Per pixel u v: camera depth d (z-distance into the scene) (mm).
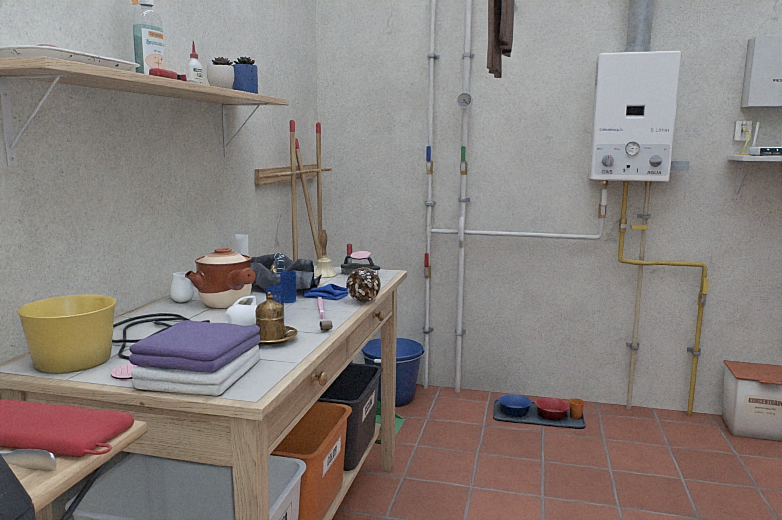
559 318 2868
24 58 1093
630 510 2041
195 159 1938
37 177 1331
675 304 2731
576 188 2743
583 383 2896
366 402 2009
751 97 2430
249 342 1213
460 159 2845
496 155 2802
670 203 2660
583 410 2806
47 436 878
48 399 1208
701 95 2554
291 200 2579
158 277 1779
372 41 2844
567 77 2668
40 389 1159
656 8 2536
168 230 1815
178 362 1093
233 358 1148
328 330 1482
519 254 2859
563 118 2702
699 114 2569
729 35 2490
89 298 1327
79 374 1193
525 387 2969
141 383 1113
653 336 2779
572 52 2644
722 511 2039
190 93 1641
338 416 1858
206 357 1082
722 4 2476
